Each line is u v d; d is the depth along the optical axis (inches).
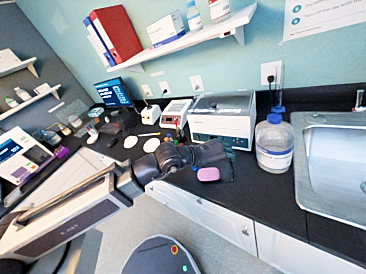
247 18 16.29
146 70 44.43
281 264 27.50
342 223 14.12
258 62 27.44
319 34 21.05
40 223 13.05
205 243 43.00
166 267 35.17
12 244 12.46
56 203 14.12
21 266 13.30
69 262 15.79
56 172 49.56
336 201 20.41
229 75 32.02
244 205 18.51
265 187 19.13
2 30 54.45
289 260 23.72
